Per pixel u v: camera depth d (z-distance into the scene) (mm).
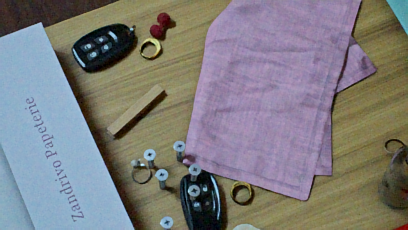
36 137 860
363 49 968
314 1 988
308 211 889
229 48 947
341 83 948
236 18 958
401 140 924
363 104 940
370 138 924
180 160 907
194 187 864
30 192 836
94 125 922
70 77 944
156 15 979
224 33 950
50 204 832
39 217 827
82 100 933
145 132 920
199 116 915
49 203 832
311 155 911
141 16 978
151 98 926
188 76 948
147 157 876
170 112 930
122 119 915
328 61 950
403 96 945
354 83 950
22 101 875
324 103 934
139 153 910
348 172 908
